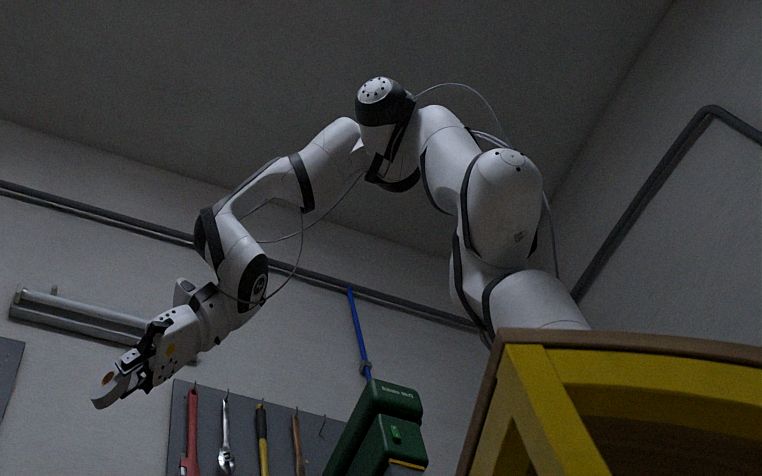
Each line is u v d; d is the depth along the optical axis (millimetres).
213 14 2327
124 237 2240
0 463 1510
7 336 1775
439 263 2847
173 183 2585
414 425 1407
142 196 2450
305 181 1175
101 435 1650
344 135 1212
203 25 2345
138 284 2093
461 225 915
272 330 2153
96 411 1696
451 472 1971
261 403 1867
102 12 2315
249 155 2612
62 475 1539
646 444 576
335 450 1542
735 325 1942
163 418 1751
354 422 1470
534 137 2603
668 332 2107
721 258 2004
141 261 2179
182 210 2471
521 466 537
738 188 2002
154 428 1719
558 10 2354
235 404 1831
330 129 1230
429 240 2838
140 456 1644
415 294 2604
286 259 2472
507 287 796
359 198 2725
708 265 2032
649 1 2349
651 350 525
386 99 1130
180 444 1674
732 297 1960
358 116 1170
